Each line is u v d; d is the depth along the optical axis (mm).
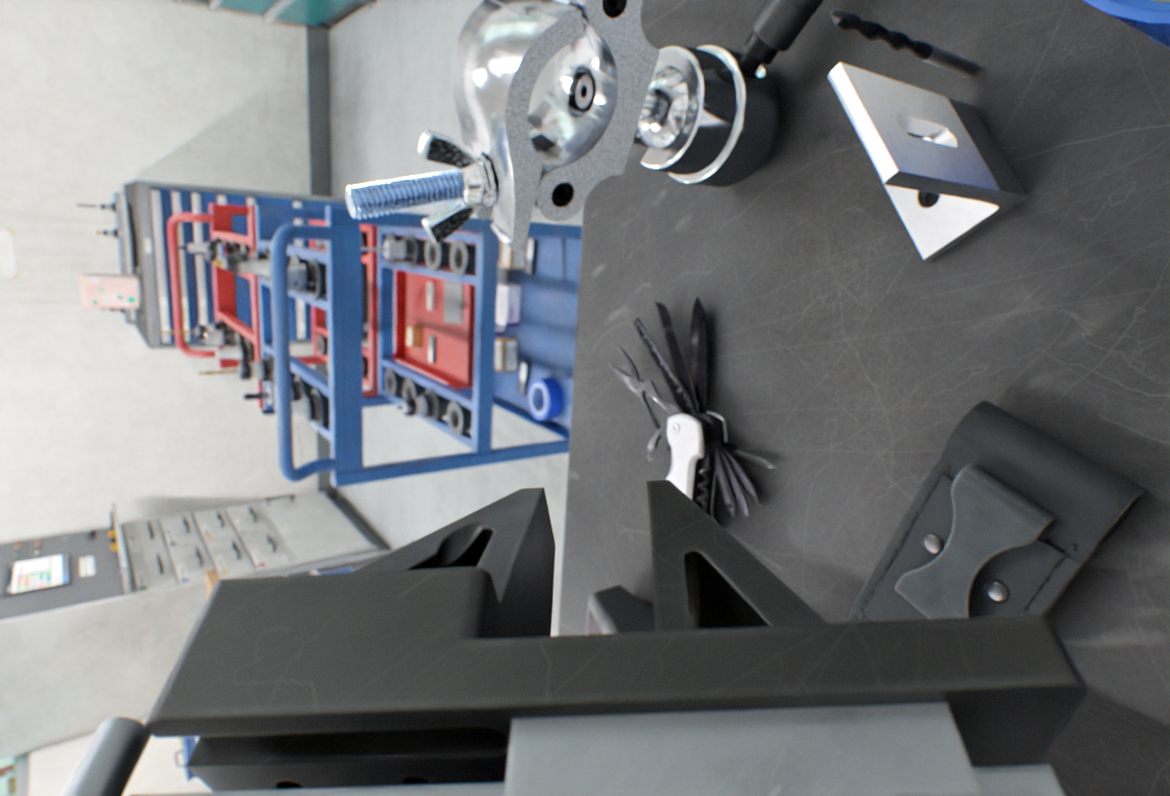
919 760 61
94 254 3482
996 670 64
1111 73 222
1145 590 227
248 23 3644
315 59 3862
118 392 3670
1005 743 70
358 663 70
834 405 314
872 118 204
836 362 311
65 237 3401
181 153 3600
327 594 77
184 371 3826
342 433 1442
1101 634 238
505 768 74
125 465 3762
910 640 67
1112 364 229
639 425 425
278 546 3597
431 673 69
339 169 3926
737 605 104
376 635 72
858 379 303
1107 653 237
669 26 377
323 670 70
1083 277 233
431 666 69
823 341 316
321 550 3586
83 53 3290
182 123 3574
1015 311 251
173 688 70
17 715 2889
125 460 3756
